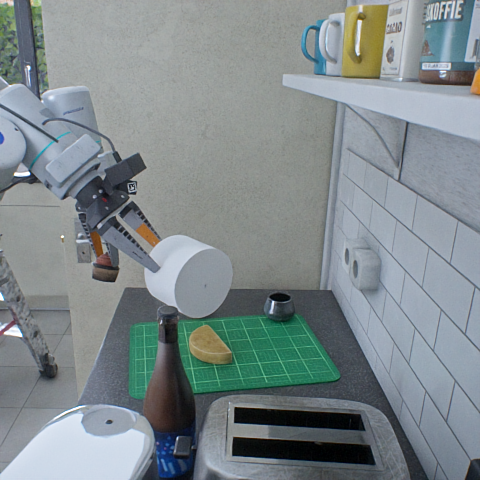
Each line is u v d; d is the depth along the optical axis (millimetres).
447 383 725
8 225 2937
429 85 451
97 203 822
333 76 815
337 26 780
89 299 1606
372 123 1110
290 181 1478
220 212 1509
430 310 785
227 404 660
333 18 784
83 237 1514
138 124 1419
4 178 780
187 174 1469
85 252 1545
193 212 1509
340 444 596
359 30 677
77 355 1677
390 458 573
